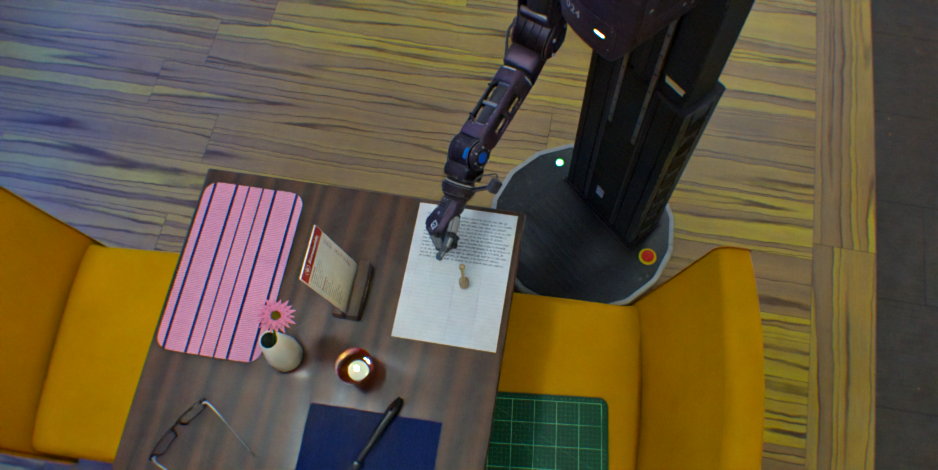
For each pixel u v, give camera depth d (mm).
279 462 1401
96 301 1828
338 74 2601
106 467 2133
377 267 1537
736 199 2377
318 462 1395
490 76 2578
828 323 2220
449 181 1394
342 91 2575
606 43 1149
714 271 1426
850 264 2285
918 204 2351
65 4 2763
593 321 1768
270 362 1412
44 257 1760
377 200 1594
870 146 2432
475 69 2590
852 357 2180
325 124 2529
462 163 1381
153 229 2406
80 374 1761
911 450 2076
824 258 2295
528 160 2176
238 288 1526
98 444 1699
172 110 2569
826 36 2595
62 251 1809
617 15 1083
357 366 1423
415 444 1401
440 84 2573
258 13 2709
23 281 1708
